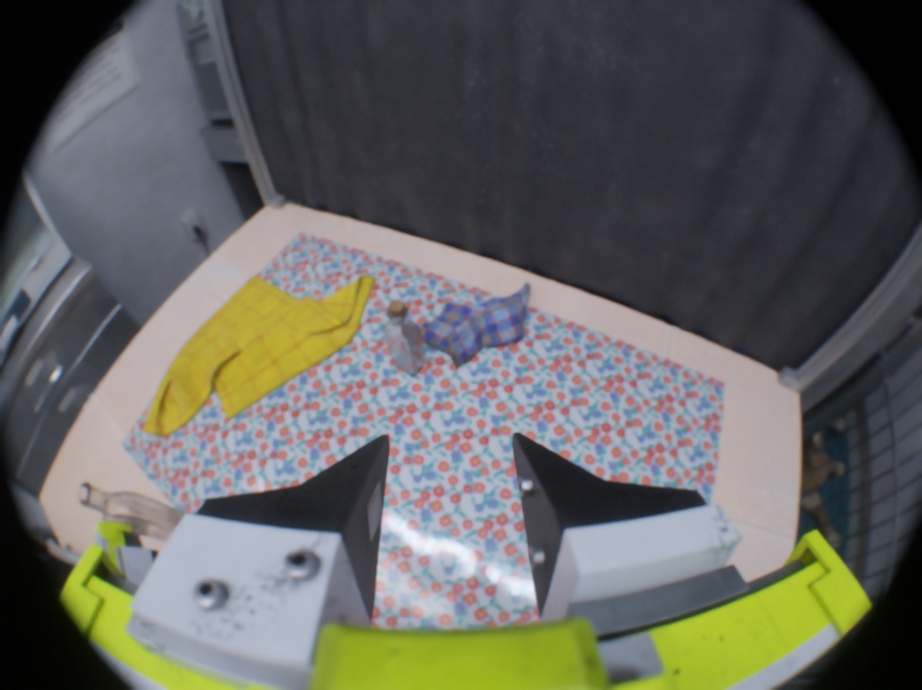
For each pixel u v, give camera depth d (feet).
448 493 1.532
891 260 1.017
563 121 1.501
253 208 5.248
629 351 1.956
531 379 1.854
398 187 2.238
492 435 1.686
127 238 3.526
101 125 2.434
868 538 2.819
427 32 1.348
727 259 1.578
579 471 0.308
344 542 0.214
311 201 2.661
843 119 0.787
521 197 1.903
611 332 2.031
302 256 2.365
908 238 0.870
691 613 0.178
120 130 2.744
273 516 0.226
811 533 0.205
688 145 1.298
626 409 1.759
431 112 1.703
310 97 1.880
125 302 3.803
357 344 1.960
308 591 0.167
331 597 0.176
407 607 1.252
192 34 2.555
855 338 1.307
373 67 1.597
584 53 1.194
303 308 2.021
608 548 0.200
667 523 0.214
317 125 2.047
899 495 2.507
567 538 0.212
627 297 2.126
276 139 2.290
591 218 1.830
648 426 1.705
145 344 1.944
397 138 1.932
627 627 0.174
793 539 1.307
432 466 1.599
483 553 1.388
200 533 0.189
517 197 1.911
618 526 0.217
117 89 2.361
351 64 1.614
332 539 0.205
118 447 1.529
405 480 1.560
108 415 1.634
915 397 2.748
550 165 1.719
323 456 1.606
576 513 0.241
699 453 1.614
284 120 2.085
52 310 1.705
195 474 1.502
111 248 3.330
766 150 1.118
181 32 2.587
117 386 1.753
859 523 3.175
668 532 0.206
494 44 1.314
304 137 2.204
